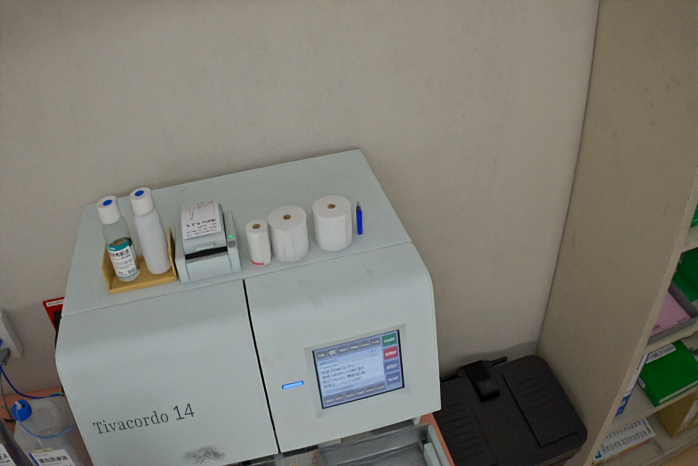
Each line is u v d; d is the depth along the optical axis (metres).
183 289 0.794
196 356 0.734
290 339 0.760
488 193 1.312
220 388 0.754
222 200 0.971
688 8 0.841
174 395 0.740
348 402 0.824
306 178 1.013
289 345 0.762
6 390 1.237
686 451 1.840
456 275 1.432
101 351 0.707
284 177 1.020
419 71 1.091
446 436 1.384
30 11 0.811
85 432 0.722
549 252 1.490
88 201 1.040
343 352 0.798
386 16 1.009
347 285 0.787
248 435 0.784
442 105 1.148
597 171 1.252
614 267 1.245
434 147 1.199
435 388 0.840
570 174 1.355
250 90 1.018
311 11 0.967
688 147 0.929
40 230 1.039
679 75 0.911
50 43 0.854
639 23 0.988
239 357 0.749
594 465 1.760
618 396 1.304
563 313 1.521
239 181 1.017
